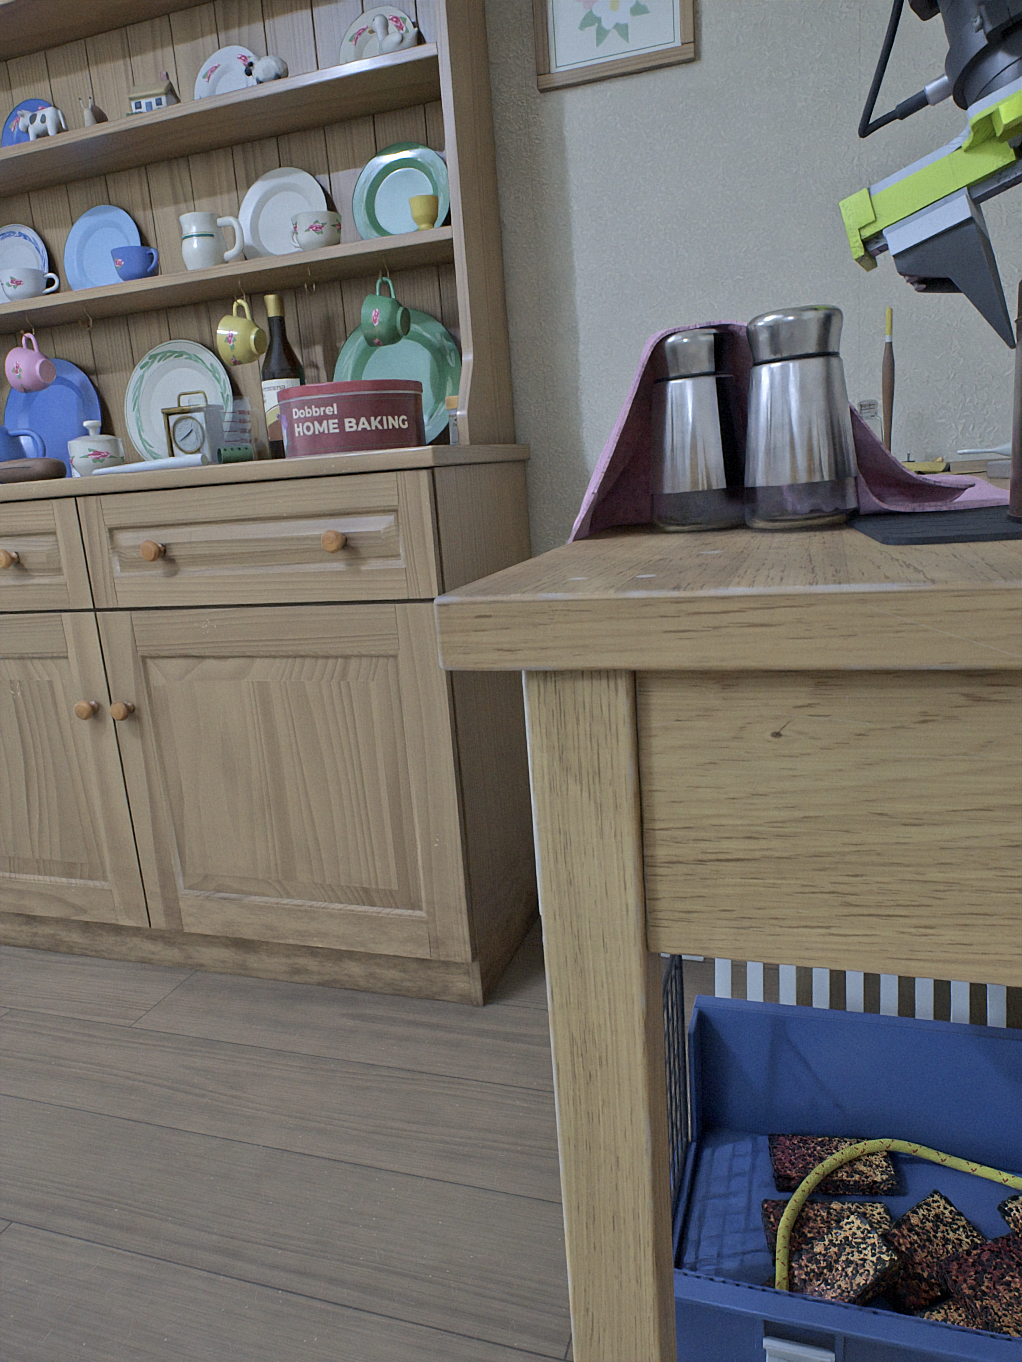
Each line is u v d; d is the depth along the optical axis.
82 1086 1.379
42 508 1.524
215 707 1.508
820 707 0.351
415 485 1.306
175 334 1.855
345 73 1.460
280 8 1.637
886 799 0.351
